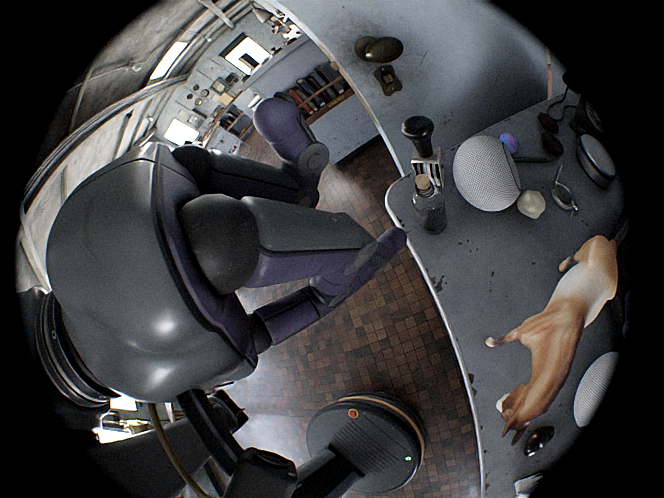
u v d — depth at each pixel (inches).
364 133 48.45
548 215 5.20
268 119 2.22
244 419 11.87
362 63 7.72
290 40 21.46
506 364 5.32
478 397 5.57
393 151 14.93
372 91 9.72
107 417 30.13
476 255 7.72
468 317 7.26
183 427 4.06
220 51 74.57
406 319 34.98
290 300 4.17
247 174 2.62
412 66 7.79
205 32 39.68
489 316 6.62
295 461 36.28
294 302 4.14
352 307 42.68
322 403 39.13
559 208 4.65
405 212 10.70
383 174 47.45
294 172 3.36
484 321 6.71
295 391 44.47
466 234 8.26
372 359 36.37
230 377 2.80
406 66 7.84
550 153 4.78
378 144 51.37
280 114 2.20
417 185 6.66
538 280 5.29
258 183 2.85
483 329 6.63
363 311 40.87
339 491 14.65
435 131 13.22
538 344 2.54
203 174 2.09
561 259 4.45
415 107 11.03
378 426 22.20
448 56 6.42
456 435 20.40
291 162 3.22
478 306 7.09
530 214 5.60
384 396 28.81
